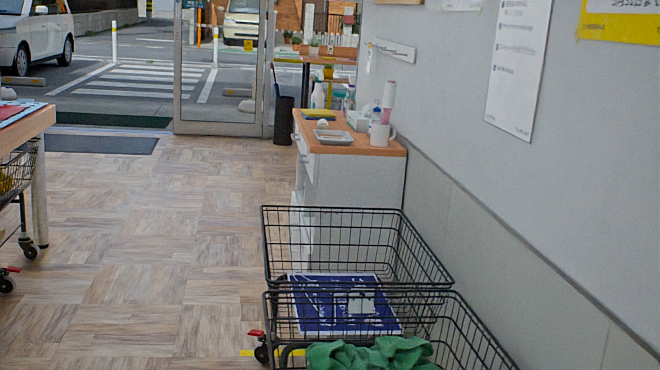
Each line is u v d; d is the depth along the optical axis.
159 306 2.898
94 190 4.503
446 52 2.095
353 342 1.742
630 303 1.077
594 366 1.174
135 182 4.768
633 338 1.060
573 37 1.293
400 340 1.610
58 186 4.531
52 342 2.535
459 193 1.923
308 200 2.970
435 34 2.221
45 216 3.401
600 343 1.157
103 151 5.585
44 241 3.427
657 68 1.027
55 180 4.667
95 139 6.018
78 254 3.397
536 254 1.415
